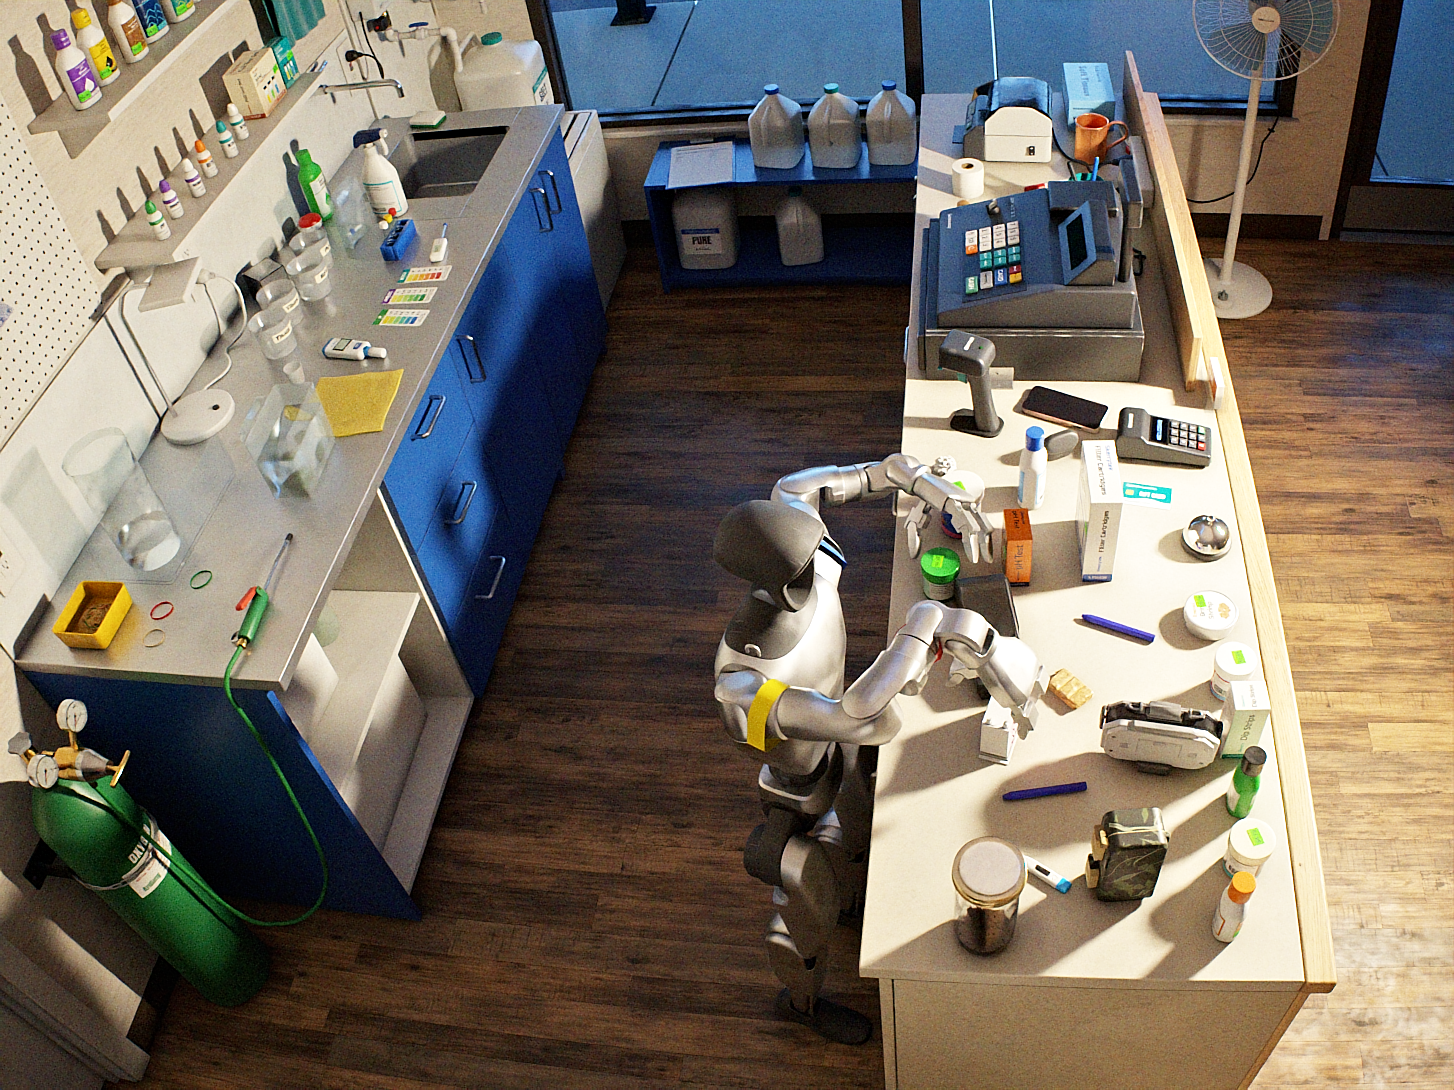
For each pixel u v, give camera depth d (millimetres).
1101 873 1521
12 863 2123
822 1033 2372
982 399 2171
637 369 3958
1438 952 2279
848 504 3411
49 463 2230
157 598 2204
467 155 3440
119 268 2426
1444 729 2640
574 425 3810
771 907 2598
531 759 2951
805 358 3885
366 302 2803
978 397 2171
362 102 3427
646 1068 2379
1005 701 1569
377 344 2675
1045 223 2326
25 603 2169
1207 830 1612
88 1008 2299
